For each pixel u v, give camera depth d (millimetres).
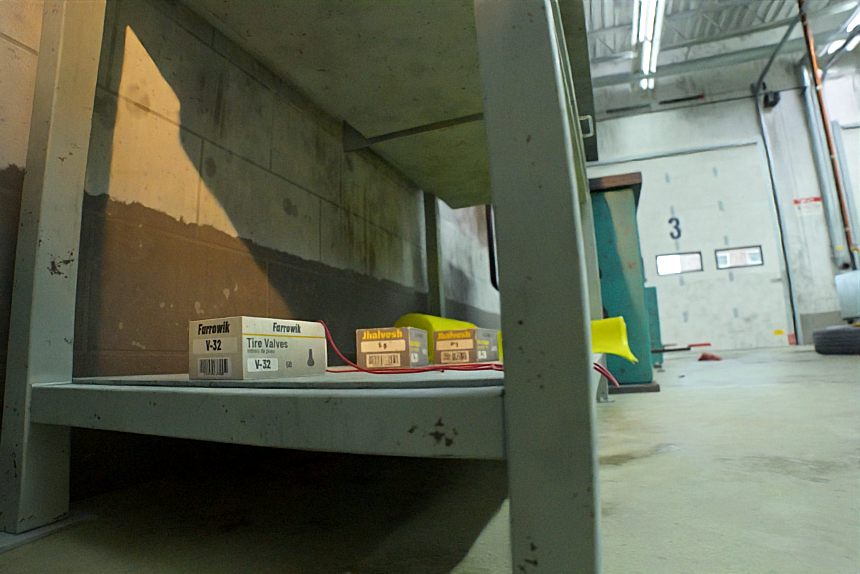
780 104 6048
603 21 6134
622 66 6965
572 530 242
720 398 1307
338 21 712
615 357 1735
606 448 798
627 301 1742
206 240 825
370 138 1160
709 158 6292
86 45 543
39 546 416
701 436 813
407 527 476
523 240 272
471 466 743
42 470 458
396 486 642
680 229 6352
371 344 752
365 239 1413
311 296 1126
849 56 5799
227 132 893
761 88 6162
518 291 270
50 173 495
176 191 766
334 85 899
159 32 741
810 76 5867
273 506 553
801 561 329
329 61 818
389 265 1554
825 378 1589
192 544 424
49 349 479
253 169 962
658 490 533
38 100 517
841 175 5599
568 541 242
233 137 909
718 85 6392
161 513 514
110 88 651
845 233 4305
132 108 687
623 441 844
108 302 631
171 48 765
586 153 1607
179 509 531
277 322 468
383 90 929
